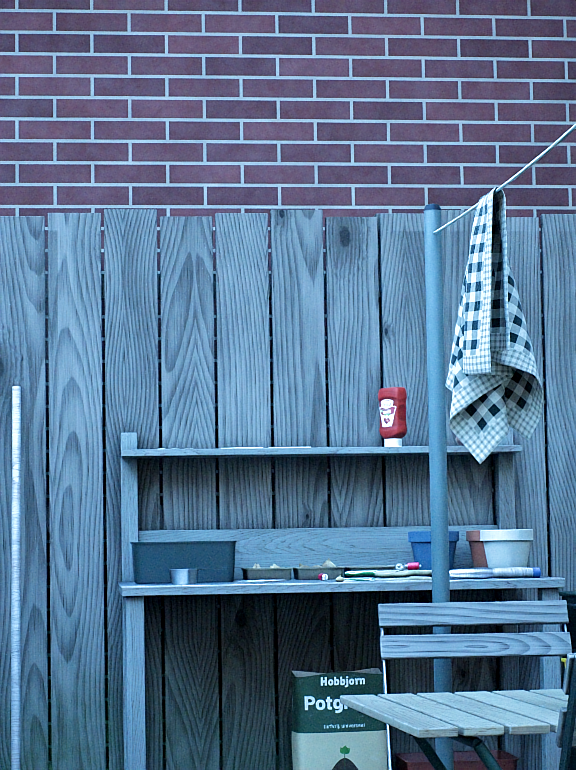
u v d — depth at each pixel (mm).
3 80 5570
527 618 3874
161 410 5540
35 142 5565
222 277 5350
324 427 5346
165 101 5617
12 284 5284
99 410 5281
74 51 5600
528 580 4819
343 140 5666
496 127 5720
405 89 5699
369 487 5345
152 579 4970
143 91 5612
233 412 5321
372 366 5375
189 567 4981
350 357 5370
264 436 5325
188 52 5637
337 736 5012
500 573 4863
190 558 4982
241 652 5268
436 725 2723
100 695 5217
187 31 5642
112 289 5313
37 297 5289
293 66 5668
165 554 4975
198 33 5645
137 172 5590
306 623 5295
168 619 5254
